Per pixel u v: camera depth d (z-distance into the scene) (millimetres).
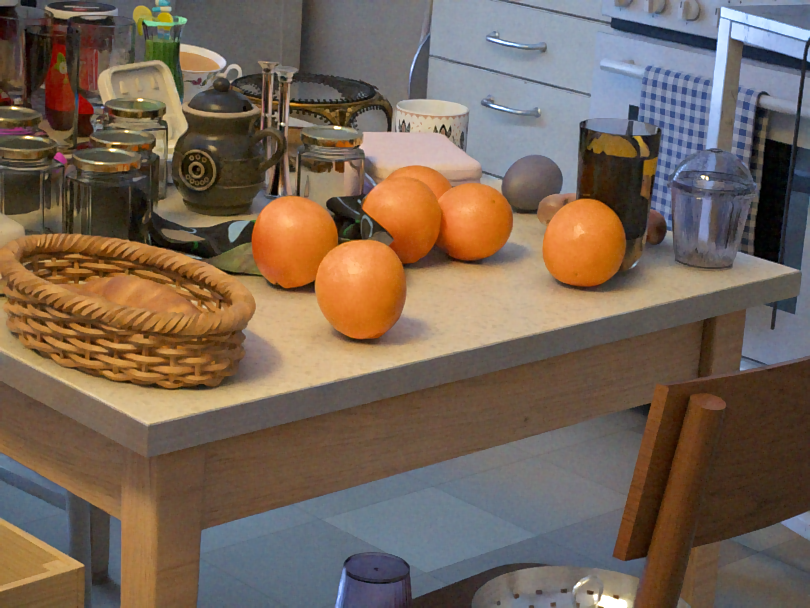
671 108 3488
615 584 1857
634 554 1472
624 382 1965
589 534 3289
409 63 5017
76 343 1596
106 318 1567
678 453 1434
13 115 2048
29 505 3262
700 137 3450
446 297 1867
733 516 1513
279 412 1596
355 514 3308
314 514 3298
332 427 1710
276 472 1679
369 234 1908
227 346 1587
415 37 4987
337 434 1716
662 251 2070
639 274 1982
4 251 1693
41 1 4589
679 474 1434
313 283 1884
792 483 1546
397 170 2037
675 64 3551
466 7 4017
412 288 1888
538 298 1882
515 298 1878
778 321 3471
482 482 3475
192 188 2072
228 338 1587
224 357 1592
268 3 5045
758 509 1530
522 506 3384
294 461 1690
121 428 1535
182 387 1590
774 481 1527
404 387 1685
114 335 1577
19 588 1463
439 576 3098
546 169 2172
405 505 3357
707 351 2034
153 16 2330
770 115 3417
